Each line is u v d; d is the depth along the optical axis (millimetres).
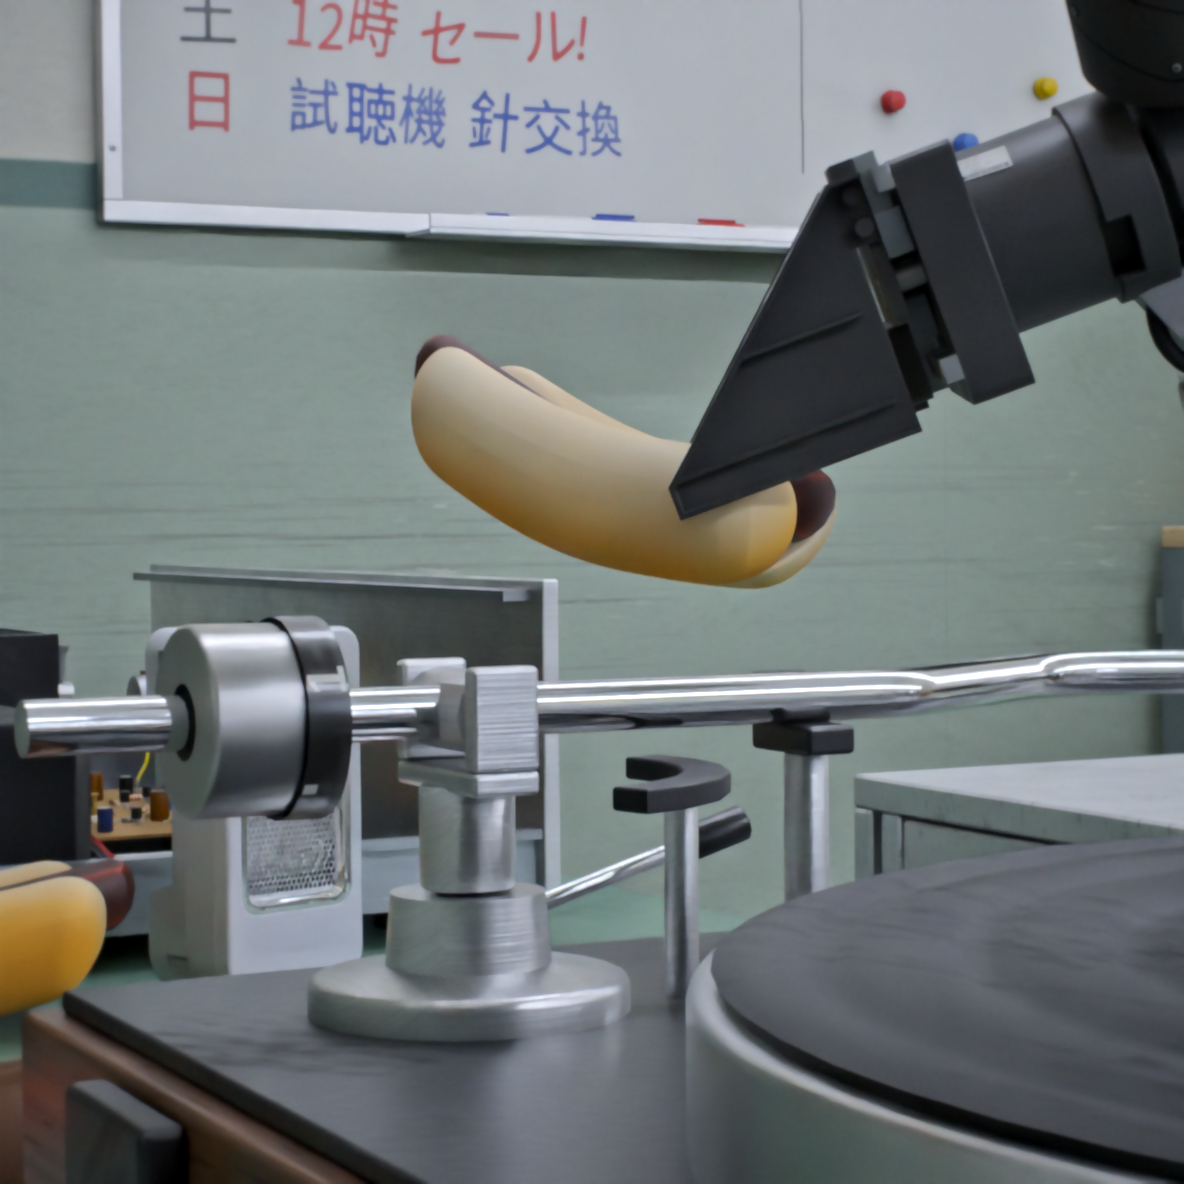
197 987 486
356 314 1999
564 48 2060
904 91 2204
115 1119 412
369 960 469
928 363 826
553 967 456
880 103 2194
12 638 1269
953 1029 294
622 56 2084
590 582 2094
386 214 1991
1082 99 794
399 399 2017
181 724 433
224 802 431
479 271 2044
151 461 1929
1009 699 534
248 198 1947
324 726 431
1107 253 784
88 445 1908
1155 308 797
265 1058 423
